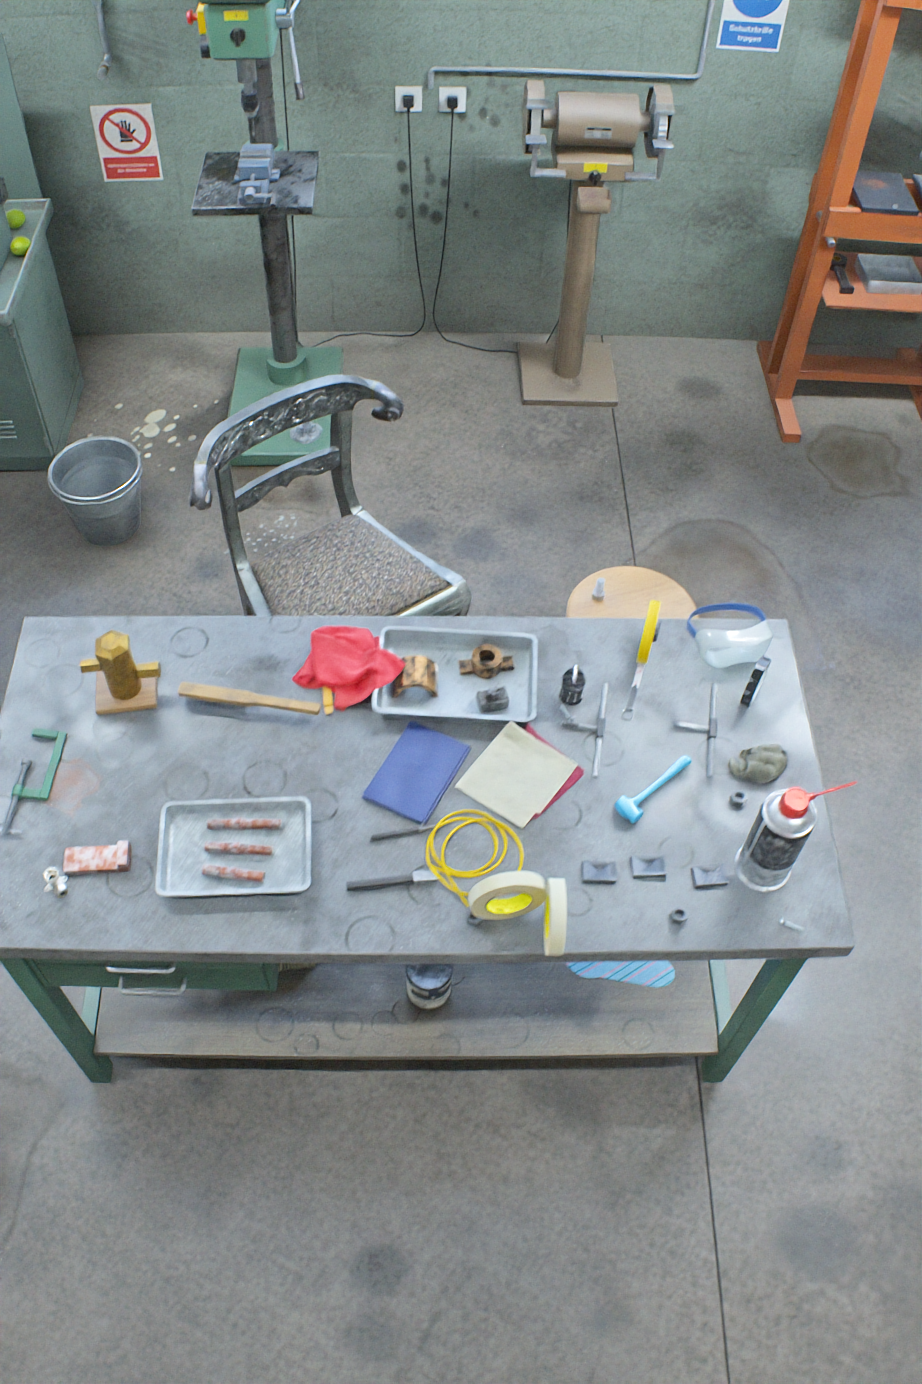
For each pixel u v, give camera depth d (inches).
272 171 130.65
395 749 89.87
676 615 116.38
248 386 163.66
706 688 94.28
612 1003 107.86
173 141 148.37
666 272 166.21
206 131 147.38
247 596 123.55
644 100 144.44
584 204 138.74
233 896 83.15
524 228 160.35
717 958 82.55
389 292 169.01
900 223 140.79
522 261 164.82
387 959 81.74
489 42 138.19
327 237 161.20
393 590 120.82
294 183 130.57
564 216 158.76
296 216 158.32
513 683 94.08
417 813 86.75
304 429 156.46
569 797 88.32
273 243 146.03
